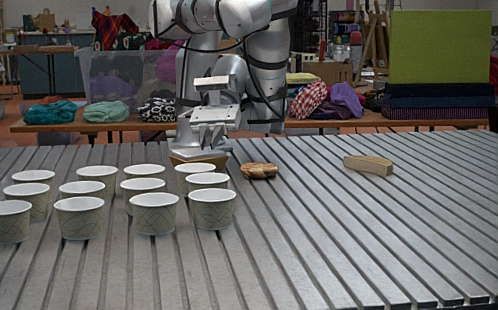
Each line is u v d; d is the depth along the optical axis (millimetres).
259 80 1836
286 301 1022
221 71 1905
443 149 2063
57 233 1337
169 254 1220
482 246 1241
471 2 12760
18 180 1506
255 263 1184
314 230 1340
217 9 1676
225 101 1830
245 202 1556
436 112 2936
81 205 1363
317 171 1808
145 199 1381
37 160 1970
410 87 2915
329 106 2963
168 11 1933
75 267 1162
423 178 1723
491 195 1564
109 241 1327
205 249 1244
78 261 1190
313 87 3007
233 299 1031
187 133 2073
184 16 1861
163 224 1321
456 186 1644
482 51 2943
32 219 1408
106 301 1027
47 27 9470
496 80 3160
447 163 1879
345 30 8464
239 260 1188
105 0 11693
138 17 11840
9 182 1727
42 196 1411
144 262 1183
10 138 6817
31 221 1408
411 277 1104
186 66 2024
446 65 2949
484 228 1336
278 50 1757
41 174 1588
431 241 1269
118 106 2965
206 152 1878
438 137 2240
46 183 1526
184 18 1865
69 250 1243
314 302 1017
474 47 2938
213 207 1335
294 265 1163
